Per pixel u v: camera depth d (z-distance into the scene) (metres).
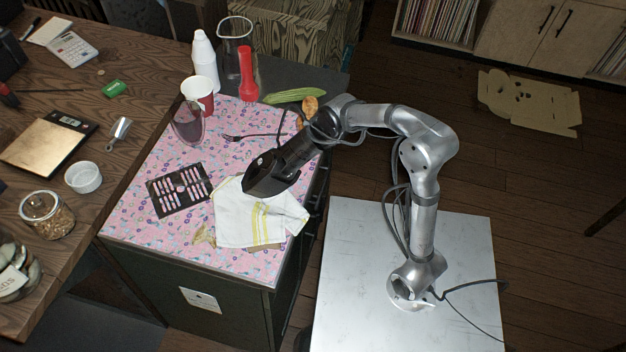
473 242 1.088
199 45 1.174
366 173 2.271
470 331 0.962
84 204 1.121
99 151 1.218
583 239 2.109
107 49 1.459
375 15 3.051
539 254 2.052
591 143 2.464
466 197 2.216
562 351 1.803
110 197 1.139
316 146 0.907
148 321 1.758
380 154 2.348
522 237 2.099
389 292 0.993
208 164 1.161
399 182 2.248
